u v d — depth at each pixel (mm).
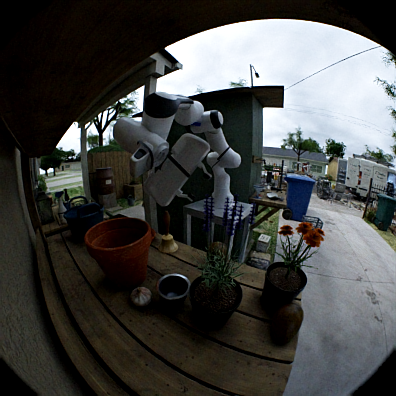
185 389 112
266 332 222
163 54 1176
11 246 159
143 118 372
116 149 4223
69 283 311
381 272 778
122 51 54
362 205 4137
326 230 2325
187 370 153
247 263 1623
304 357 451
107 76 80
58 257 408
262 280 390
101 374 95
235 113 1197
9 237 161
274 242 2110
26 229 371
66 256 428
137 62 70
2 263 89
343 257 1427
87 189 3265
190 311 298
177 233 1979
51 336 124
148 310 291
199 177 1586
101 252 267
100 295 306
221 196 995
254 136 1257
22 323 60
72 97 94
